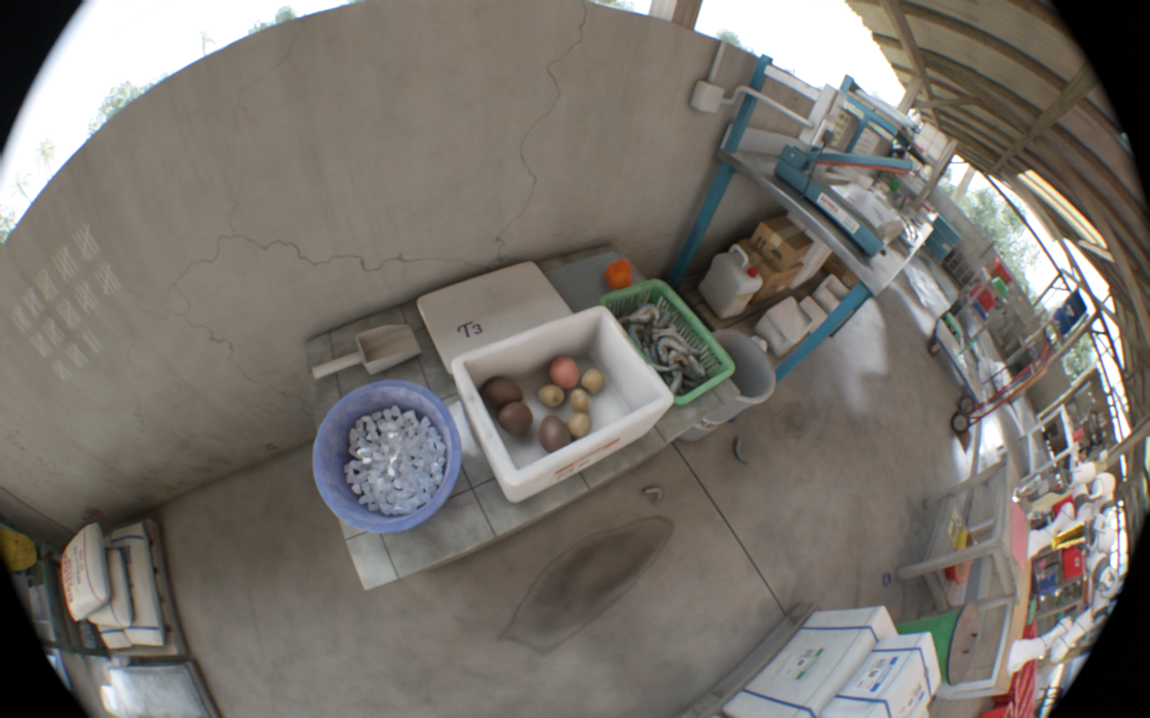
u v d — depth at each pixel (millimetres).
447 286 878
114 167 147
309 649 634
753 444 1313
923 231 1317
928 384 1801
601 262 1023
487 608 861
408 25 346
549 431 619
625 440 647
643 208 1029
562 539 1023
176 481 683
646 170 897
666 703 718
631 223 1062
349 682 610
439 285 860
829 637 626
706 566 1013
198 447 685
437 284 853
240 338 589
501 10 393
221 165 326
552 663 784
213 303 484
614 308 922
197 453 695
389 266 727
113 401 356
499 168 682
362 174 524
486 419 533
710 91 688
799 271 1409
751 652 824
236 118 290
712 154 960
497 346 613
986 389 2077
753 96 726
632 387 690
